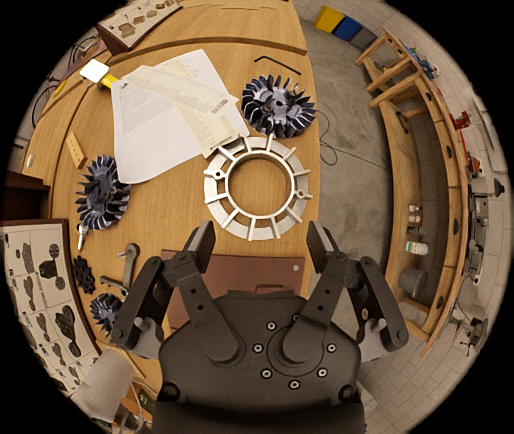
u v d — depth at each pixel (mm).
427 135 840
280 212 211
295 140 231
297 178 230
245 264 221
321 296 59
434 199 914
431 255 928
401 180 961
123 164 174
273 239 234
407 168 974
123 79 150
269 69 215
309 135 234
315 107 233
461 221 392
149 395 206
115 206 184
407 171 974
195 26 167
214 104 205
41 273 79
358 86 1137
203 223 117
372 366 1198
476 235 300
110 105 166
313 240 112
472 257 292
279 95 204
